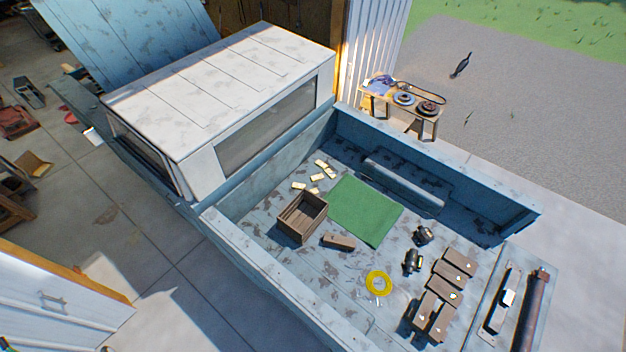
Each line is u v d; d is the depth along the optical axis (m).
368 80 3.997
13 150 4.256
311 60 2.476
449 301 2.250
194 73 2.311
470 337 2.110
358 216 2.740
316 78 2.573
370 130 3.027
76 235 3.396
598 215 3.619
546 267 2.454
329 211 2.765
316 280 2.170
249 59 2.453
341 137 3.401
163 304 2.920
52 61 5.817
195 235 3.407
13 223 3.403
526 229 3.487
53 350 2.260
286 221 2.680
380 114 4.836
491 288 2.333
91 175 3.968
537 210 2.263
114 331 2.716
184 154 1.782
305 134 2.817
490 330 2.123
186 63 2.398
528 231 3.470
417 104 3.838
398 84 4.127
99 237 3.382
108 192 3.790
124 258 3.223
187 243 3.342
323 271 2.408
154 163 3.333
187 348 2.679
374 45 4.055
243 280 3.078
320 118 2.908
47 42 5.995
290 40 2.680
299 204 2.769
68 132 4.507
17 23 6.879
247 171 2.465
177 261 3.205
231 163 2.332
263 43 2.624
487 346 2.077
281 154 2.641
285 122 2.658
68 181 3.900
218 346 2.691
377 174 2.907
